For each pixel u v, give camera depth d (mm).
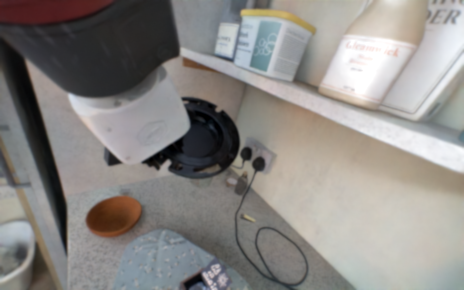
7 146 451
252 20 335
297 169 601
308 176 574
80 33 100
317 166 547
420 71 260
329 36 477
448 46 239
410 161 389
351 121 202
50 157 638
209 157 324
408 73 270
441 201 364
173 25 139
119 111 157
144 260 382
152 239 425
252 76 306
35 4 85
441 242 372
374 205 448
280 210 679
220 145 358
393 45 204
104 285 374
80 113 156
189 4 467
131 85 141
